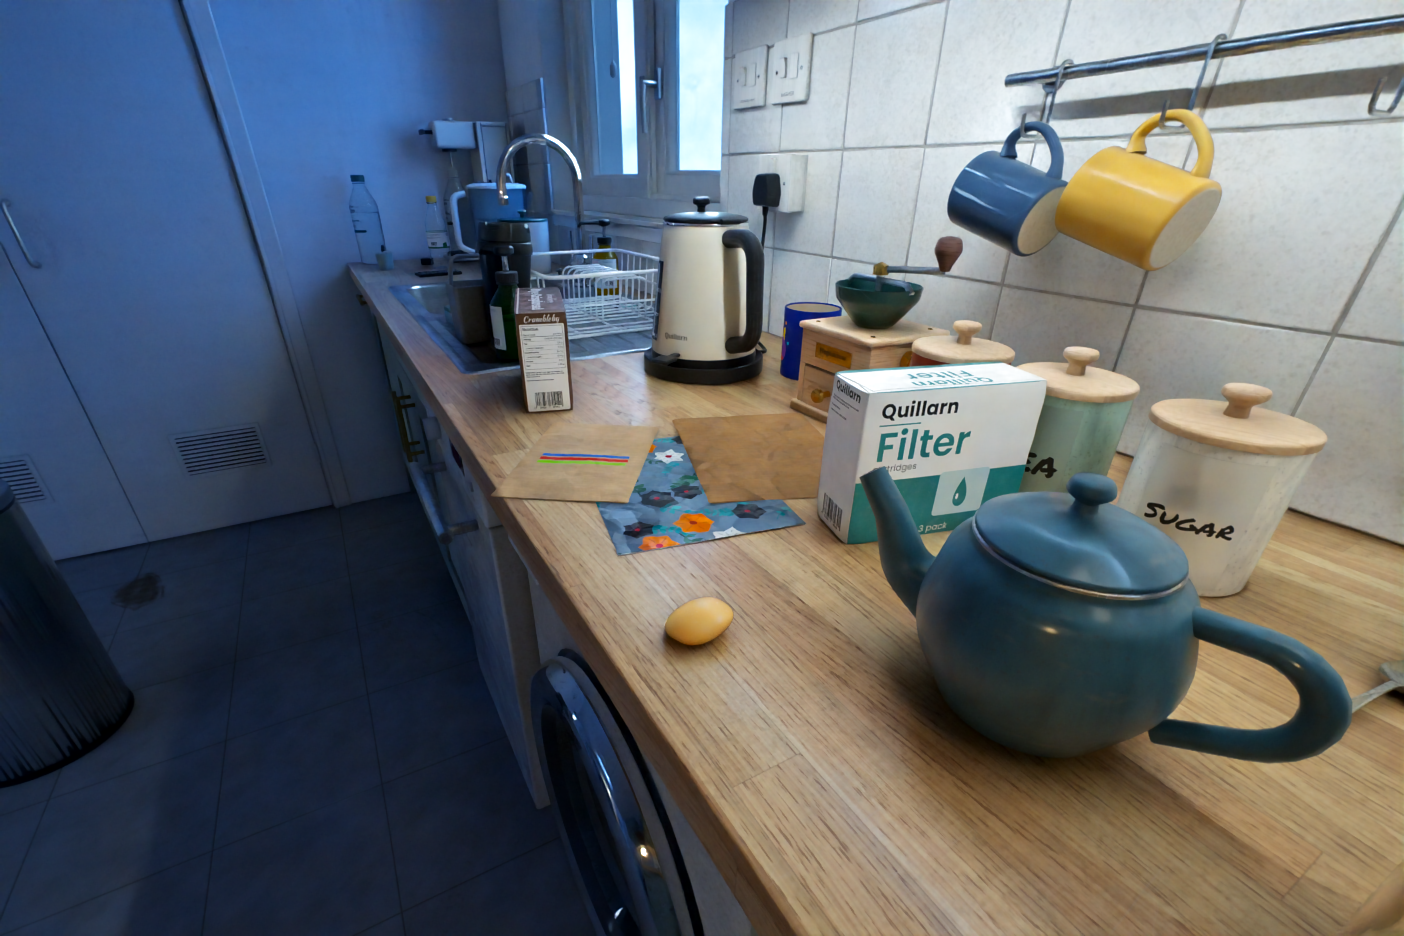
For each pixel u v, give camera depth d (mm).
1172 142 566
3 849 1197
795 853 270
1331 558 483
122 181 1775
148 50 1698
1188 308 583
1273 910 250
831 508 512
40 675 1288
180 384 2031
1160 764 311
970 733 329
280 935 1058
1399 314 472
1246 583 452
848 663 377
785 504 558
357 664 1648
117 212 1796
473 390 851
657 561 477
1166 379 612
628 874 583
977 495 507
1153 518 437
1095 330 659
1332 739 246
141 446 2048
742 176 1120
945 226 787
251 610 1849
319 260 2076
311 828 1230
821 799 293
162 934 1061
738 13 1028
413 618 1822
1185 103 552
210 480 2186
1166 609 265
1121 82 590
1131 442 653
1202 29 532
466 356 1002
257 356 2102
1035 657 273
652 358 931
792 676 367
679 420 741
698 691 356
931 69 754
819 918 246
